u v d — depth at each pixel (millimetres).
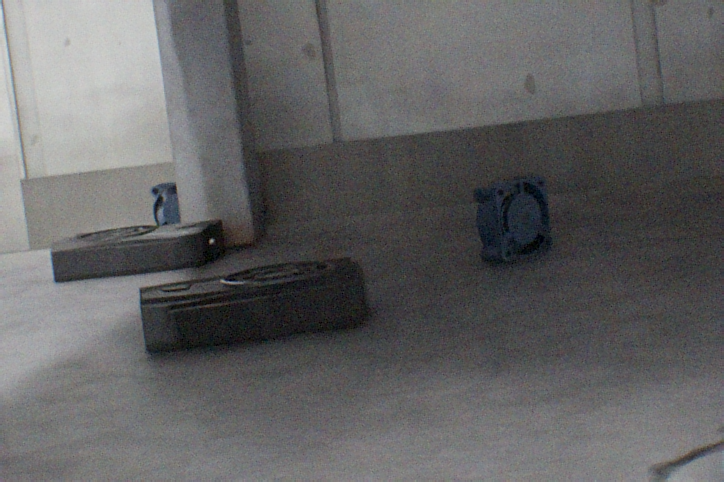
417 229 777
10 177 895
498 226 628
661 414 366
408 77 868
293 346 506
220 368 485
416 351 474
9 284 755
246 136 803
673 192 802
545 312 512
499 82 864
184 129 791
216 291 530
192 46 787
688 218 697
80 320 615
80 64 885
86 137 889
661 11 852
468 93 866
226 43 786
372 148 872
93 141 888
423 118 869
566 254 634
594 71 858
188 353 516
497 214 628
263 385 452
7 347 572
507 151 865
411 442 368
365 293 597
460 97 866
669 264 578
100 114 887
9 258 871
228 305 522
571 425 366
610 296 527
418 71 867
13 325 623
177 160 793
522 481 325
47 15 885
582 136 861
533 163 864
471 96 866
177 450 387
